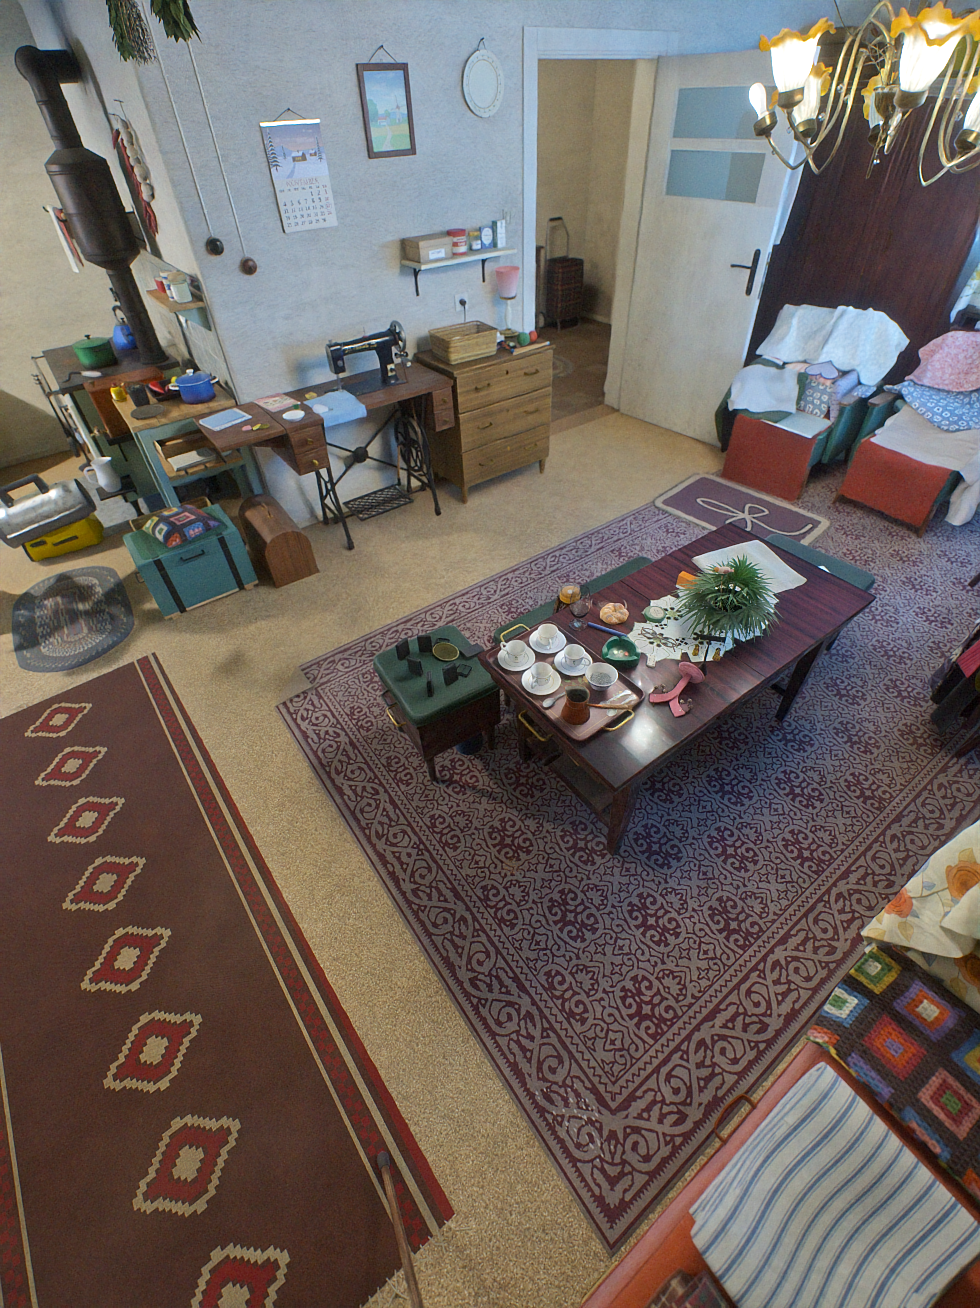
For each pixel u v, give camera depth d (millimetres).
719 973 1661
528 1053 1536
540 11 2706
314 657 2665
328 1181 1362
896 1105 1078
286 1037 1580
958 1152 1027
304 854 1972
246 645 2738
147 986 1681
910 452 3051
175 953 1746
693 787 2105
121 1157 1401
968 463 2851
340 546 3314
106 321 4121
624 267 3982
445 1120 1444
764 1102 1215
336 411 2764
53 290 3861
